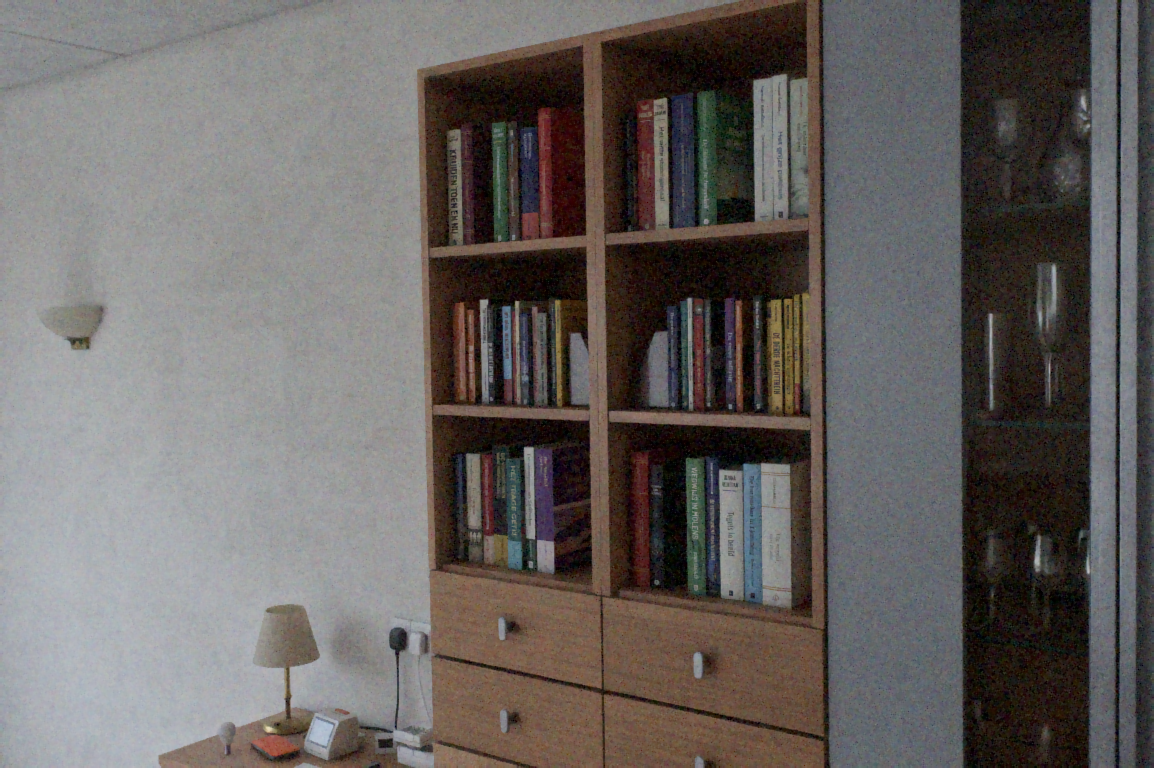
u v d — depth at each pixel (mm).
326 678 3029
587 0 2425
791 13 1743
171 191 3345
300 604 3079
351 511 2941
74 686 3794
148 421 3468
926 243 1589
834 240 1670
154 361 3435
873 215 1633
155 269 3411
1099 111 1450
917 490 1612
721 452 1988
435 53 2694
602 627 1950
